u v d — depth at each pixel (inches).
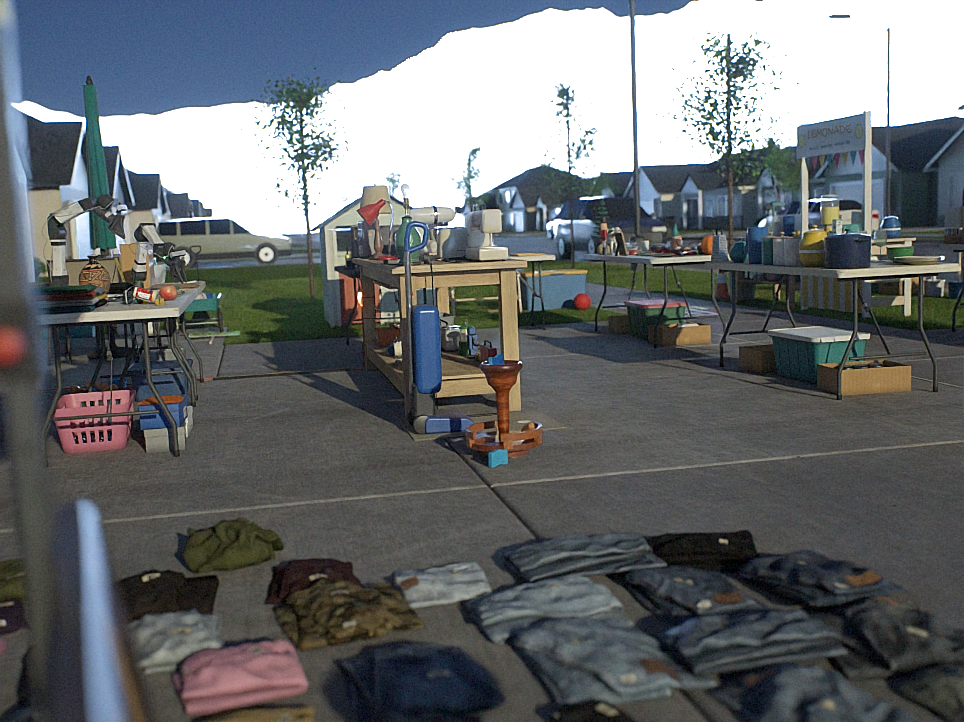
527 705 94.63
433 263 241.48
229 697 96.14
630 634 104.62
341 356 362.45
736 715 91.06
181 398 218.03
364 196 294.50
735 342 354.35
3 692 102.13
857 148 404.83
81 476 194.55
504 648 107.54
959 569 125.05
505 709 94.04
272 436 225.01
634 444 201.68
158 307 203.24
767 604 116.51
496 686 98.79
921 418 214.65
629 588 122.37
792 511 152.16
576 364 317.04
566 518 153.53
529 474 181.28
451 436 215.58
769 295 537.15
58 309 197.64
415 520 155.87
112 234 387.30
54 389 310.12
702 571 123.56
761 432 207.69
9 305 37.35
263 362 354.97
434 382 219.50
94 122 381.62
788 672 93.19
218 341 431.85
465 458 197.03
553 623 107.10
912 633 100.93
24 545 38.69
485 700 93.36
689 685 95.48
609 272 831.78
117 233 228.23
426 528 151.50
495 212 235.25
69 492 182.52
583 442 205.47
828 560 123.59
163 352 299.46
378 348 304.03
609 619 112.64
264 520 159.39
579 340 379.93
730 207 618.75
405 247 218.62
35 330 37.66
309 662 106.13
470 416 237.28
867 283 407.83
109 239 386.63
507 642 108.47
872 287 530.23
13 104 37.24
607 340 376.18
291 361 354.42
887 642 100.13
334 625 110.51
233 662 99.39
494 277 238.95
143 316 199.49
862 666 98.42
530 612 111.37
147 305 210.76
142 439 227.90
